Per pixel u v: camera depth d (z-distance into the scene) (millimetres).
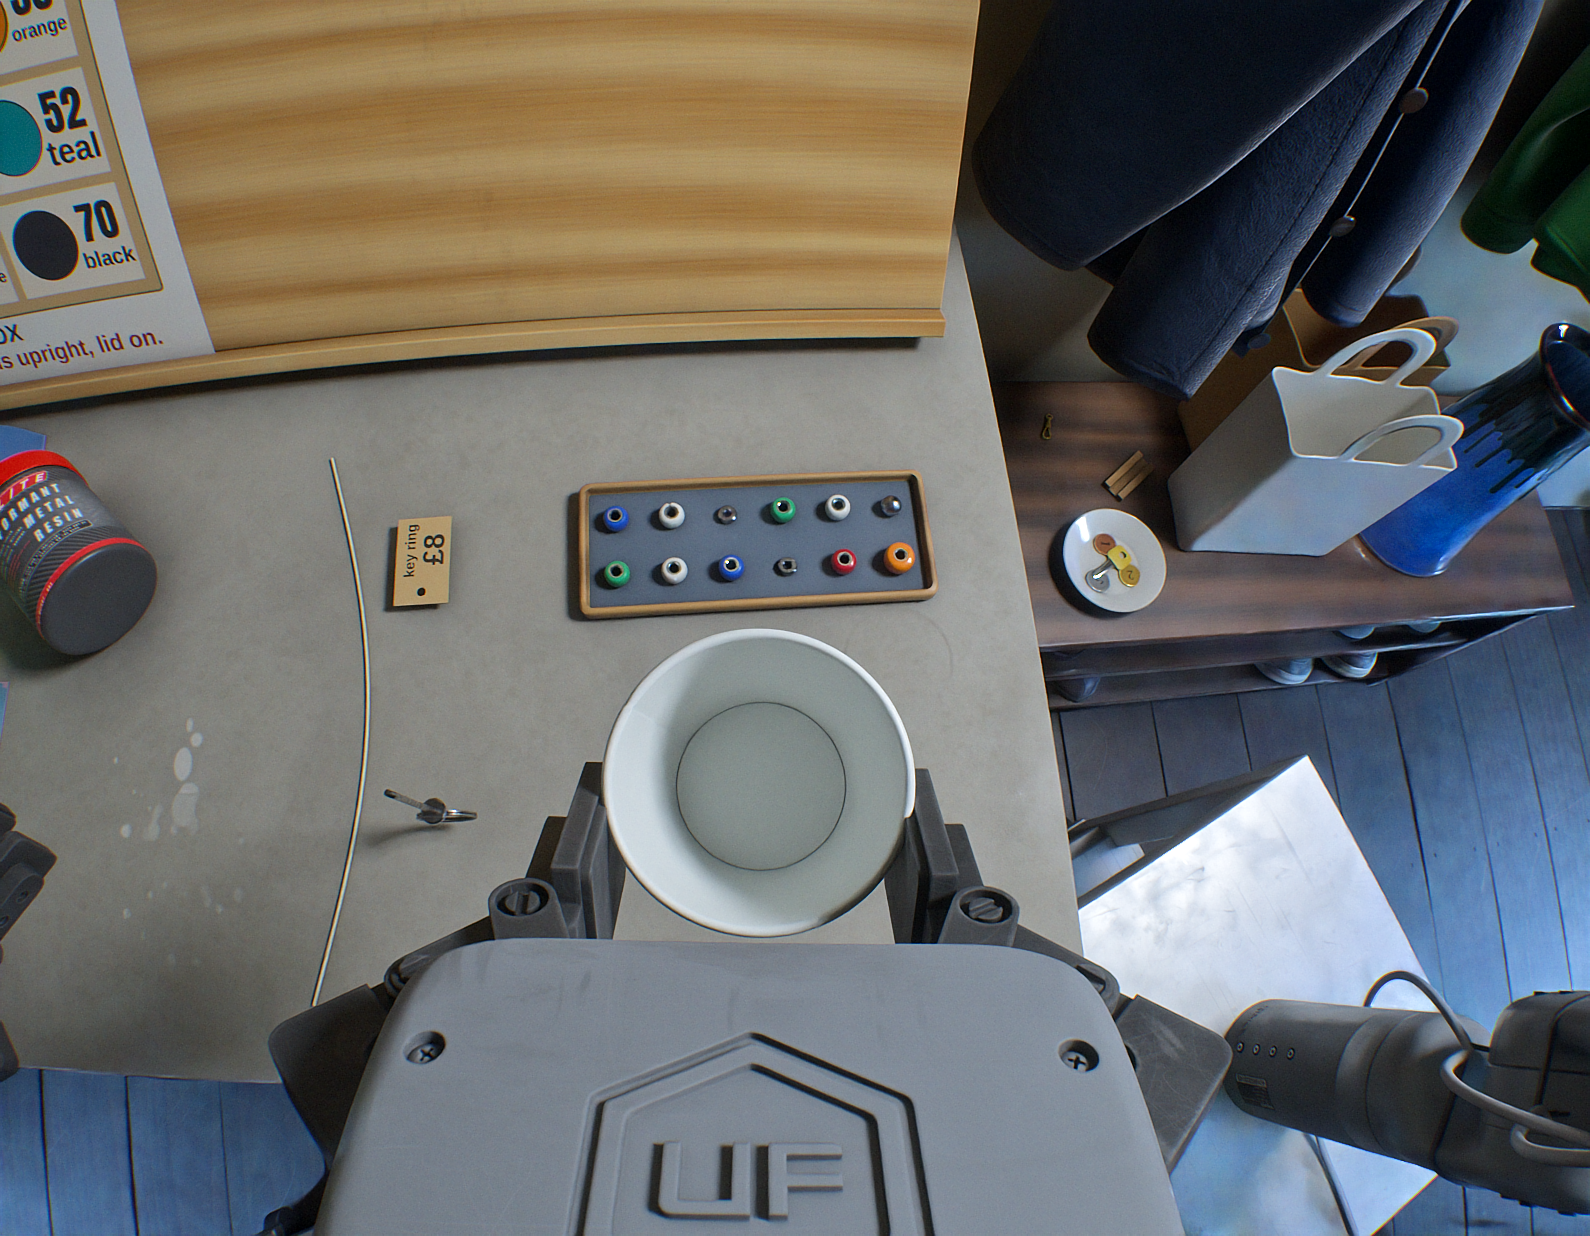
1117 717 1298
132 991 393
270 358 480
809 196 479
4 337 443
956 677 491
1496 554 967
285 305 473
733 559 484
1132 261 571
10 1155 933
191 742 436
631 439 515
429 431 504
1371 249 513
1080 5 436
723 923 175
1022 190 545
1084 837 1032
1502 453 762
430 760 449
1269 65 391
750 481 503
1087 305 867
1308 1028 533
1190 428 945
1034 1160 93
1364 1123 447
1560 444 711
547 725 461
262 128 402
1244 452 785
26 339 447
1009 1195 89
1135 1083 107
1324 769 1306
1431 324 681
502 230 467
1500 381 758
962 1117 99
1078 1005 117
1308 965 638
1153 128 460
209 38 364
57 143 377
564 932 145
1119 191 504
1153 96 446
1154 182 486
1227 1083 599
